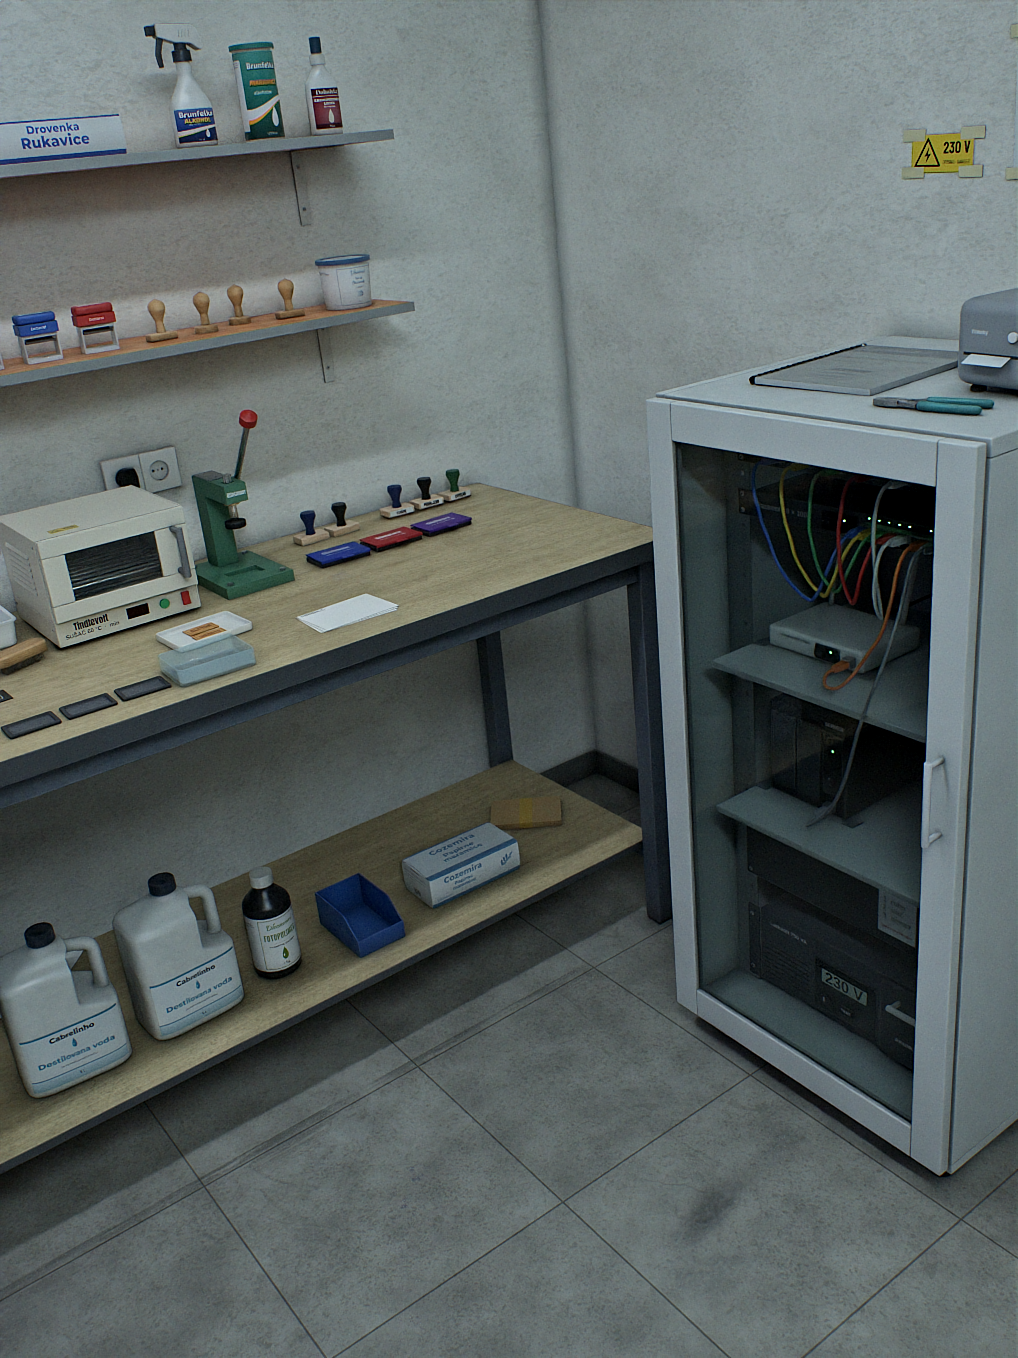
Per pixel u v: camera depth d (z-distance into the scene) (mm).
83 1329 1946
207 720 1985
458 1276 1970
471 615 2198
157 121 2331
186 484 2549
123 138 2142
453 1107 2317
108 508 2244
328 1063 2463
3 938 2568
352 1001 2637
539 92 2804
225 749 2763
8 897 2552
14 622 2332
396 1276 1981
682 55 2465
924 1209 2002
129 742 1874
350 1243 2050
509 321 2916
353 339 2688
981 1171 2062
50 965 2101
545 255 2928
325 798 2957
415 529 2616
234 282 2499
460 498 2831
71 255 2302
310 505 2731
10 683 2044
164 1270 2036
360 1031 2544
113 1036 2183
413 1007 2599
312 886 2695
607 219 2777
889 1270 1904
